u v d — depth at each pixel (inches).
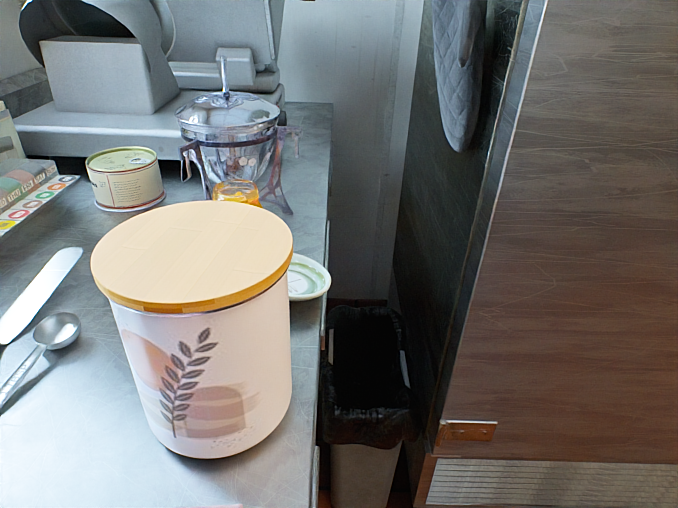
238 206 13.63
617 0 18.45
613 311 27.56
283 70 49.96
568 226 24.31
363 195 58.28
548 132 21.49
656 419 33.21
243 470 13.21
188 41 34.67
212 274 10.58
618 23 18.92
